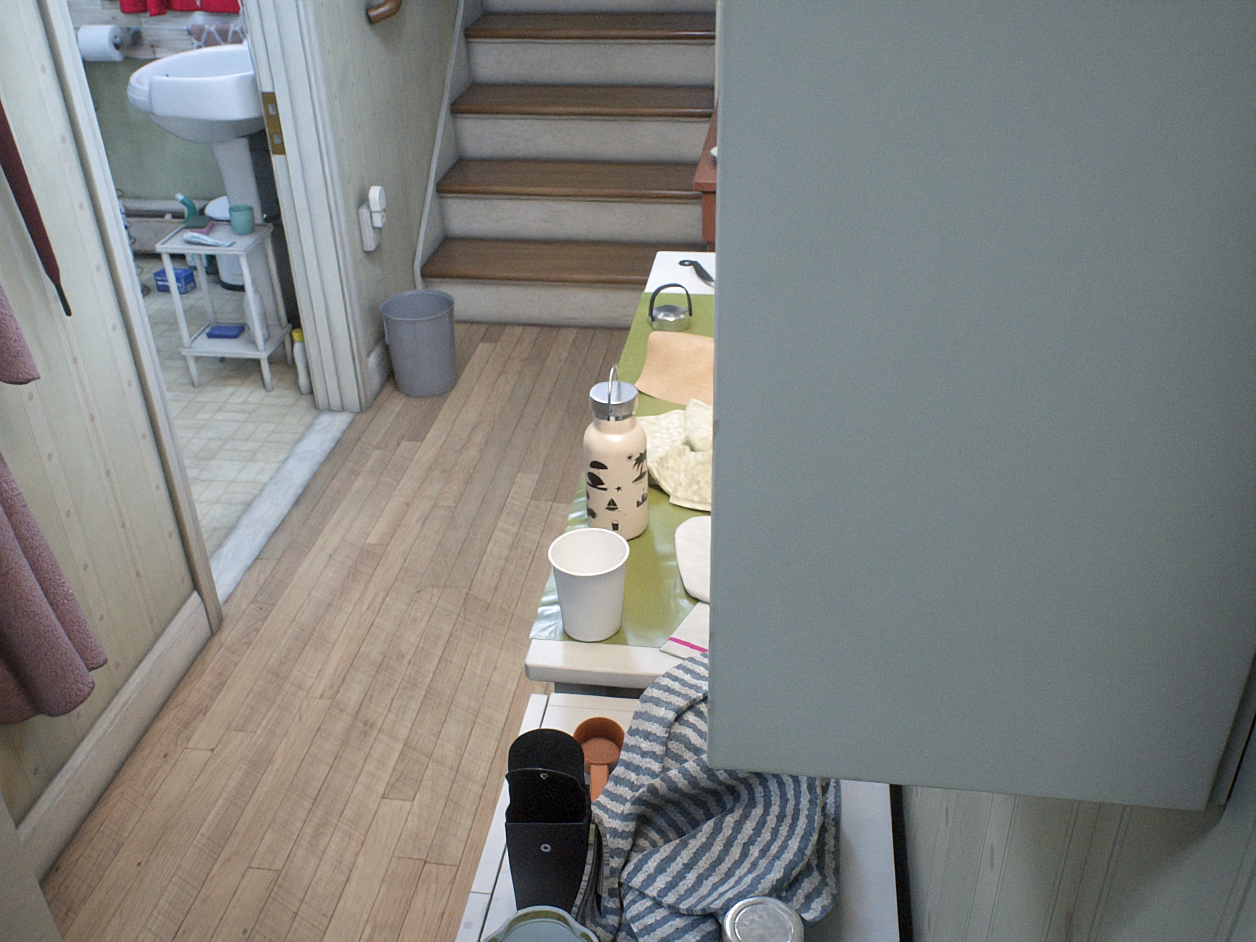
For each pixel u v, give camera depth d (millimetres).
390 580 2630
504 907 942
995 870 633
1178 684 299
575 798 863
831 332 263
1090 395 262
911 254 251
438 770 2135
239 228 3298
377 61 3295
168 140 4169
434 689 2320
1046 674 304
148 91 3066
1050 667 302
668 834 934
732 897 847
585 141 3960
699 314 1868
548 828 852
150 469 2227
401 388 3392
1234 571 280
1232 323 249
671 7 4178
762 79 237
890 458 277
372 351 3366
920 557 290
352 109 3130
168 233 4284
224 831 2026
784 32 232
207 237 3247
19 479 1849
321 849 1988
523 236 3900
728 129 243
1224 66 224
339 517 2853
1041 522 281
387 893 1908
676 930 845
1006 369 262
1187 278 246
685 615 1220
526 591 2584
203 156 4182
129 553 2171
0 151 1710
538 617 1222
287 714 2270
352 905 1890
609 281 3637
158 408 2212
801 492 286
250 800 2085
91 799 2070
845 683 314
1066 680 304
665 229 3818
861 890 948
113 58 3821
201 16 3825
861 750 326
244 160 3314
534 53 4081
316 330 3193
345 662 2396
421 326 3251
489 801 2070
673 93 3994
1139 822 395
